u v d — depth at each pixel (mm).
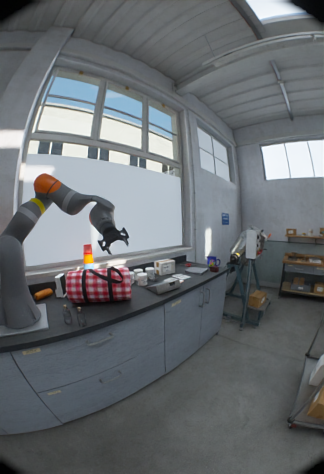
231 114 2598
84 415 602
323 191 1994
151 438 543
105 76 1176
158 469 282
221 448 397
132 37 876
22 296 579
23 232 646
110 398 754
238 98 2037
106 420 665
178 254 2012
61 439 379
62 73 933
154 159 1808
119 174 1549
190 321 1275
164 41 979
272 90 1550
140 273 1302
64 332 596
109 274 917
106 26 617
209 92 2016
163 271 1516
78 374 630
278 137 2424
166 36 890
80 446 376
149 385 1076
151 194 1847
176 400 902
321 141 1824
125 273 944
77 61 837
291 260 2316
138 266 1590
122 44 967
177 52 1177
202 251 2376
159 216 1951
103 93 1245
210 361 1338
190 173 2097
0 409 239
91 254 1148
